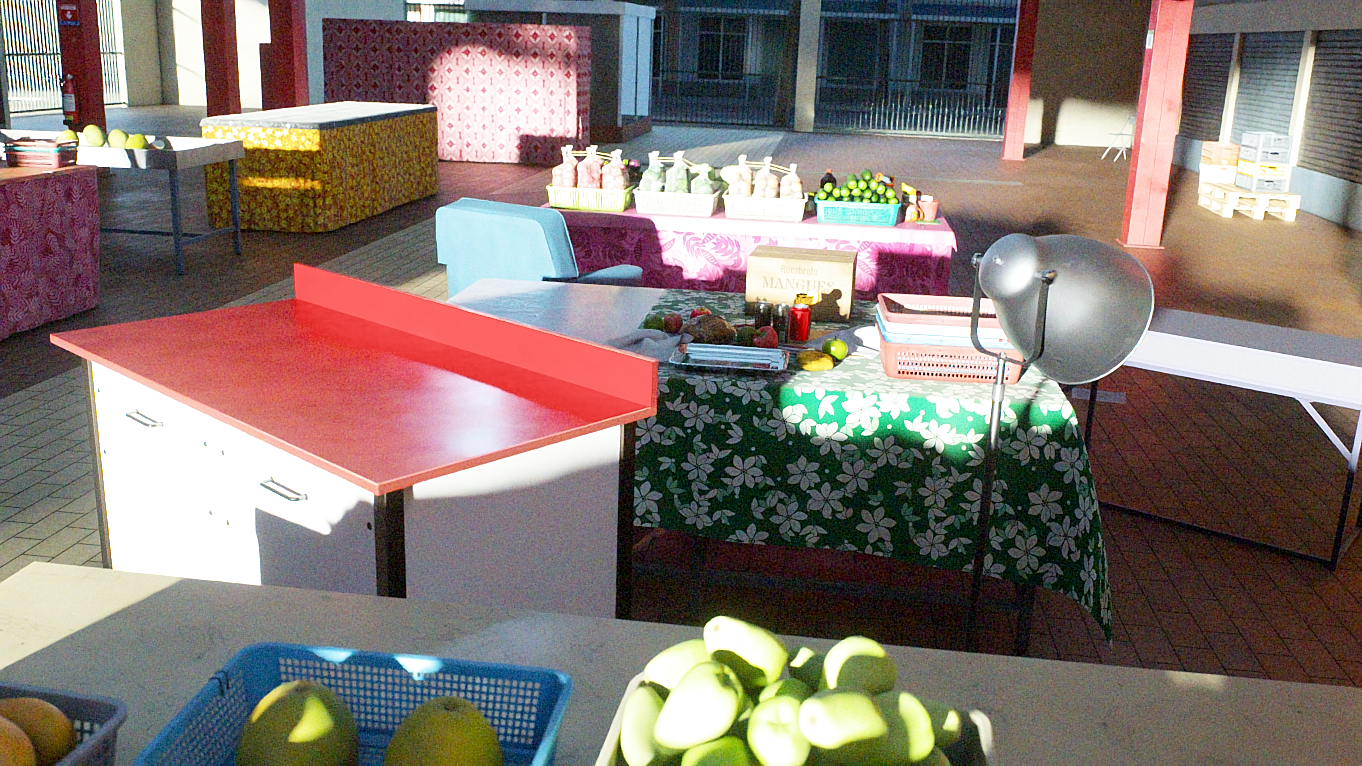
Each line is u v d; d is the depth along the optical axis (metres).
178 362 2.744
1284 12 16.085
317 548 2.353
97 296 7.577
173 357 2.784
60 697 1.420
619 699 1.674
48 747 1.291
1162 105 11.265
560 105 16.527
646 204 6.325
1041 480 3.467
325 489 2.291
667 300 4.616
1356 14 13.784
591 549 2.586
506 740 1.566
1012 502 3.489
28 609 1.861
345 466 2.132
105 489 3.041
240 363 2.755
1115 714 1.679
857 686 1.339
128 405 2.848
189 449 2.665
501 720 1.611
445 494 2.250
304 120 10.568
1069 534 3.475
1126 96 24.244
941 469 3.500
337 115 11.248
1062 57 24.213
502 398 2.563
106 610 1.868
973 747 1.447
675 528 3.653
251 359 2.791
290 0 14.220
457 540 2.296
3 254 6.690
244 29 26.326
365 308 3.205
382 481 2.068
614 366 2.594
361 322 3.180
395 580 2.191
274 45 14.390
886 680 1.354
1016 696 1.717
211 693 1.448
